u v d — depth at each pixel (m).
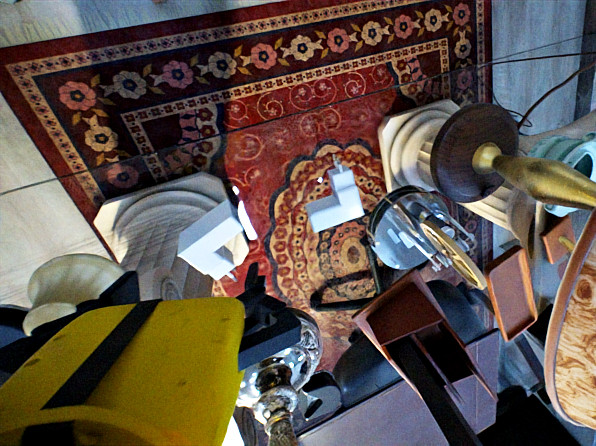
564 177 0.312
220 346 0.157
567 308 0.162
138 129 0.926
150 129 0.938
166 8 0.863
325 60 1.064
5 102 0.803
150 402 0.121
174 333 0.161
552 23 1.385
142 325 0.167
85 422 0.102
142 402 0.121
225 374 0.150
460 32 1.222
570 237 0.603
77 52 0.819
